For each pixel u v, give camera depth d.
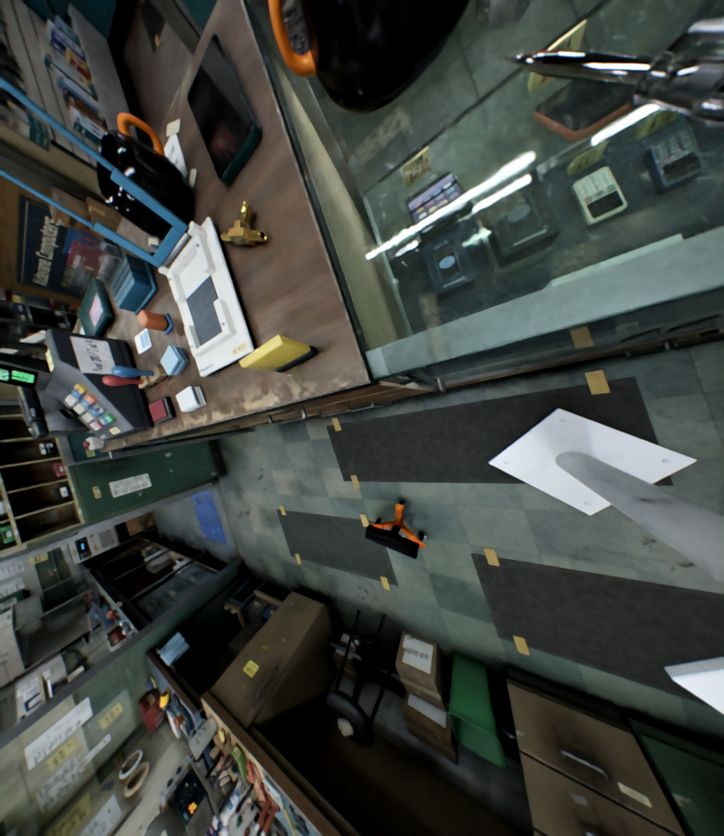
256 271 0.230
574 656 0.893
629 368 0.701
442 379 0.371
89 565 2.789
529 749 0.775
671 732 0.776
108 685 1.325
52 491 1.261
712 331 0.364
